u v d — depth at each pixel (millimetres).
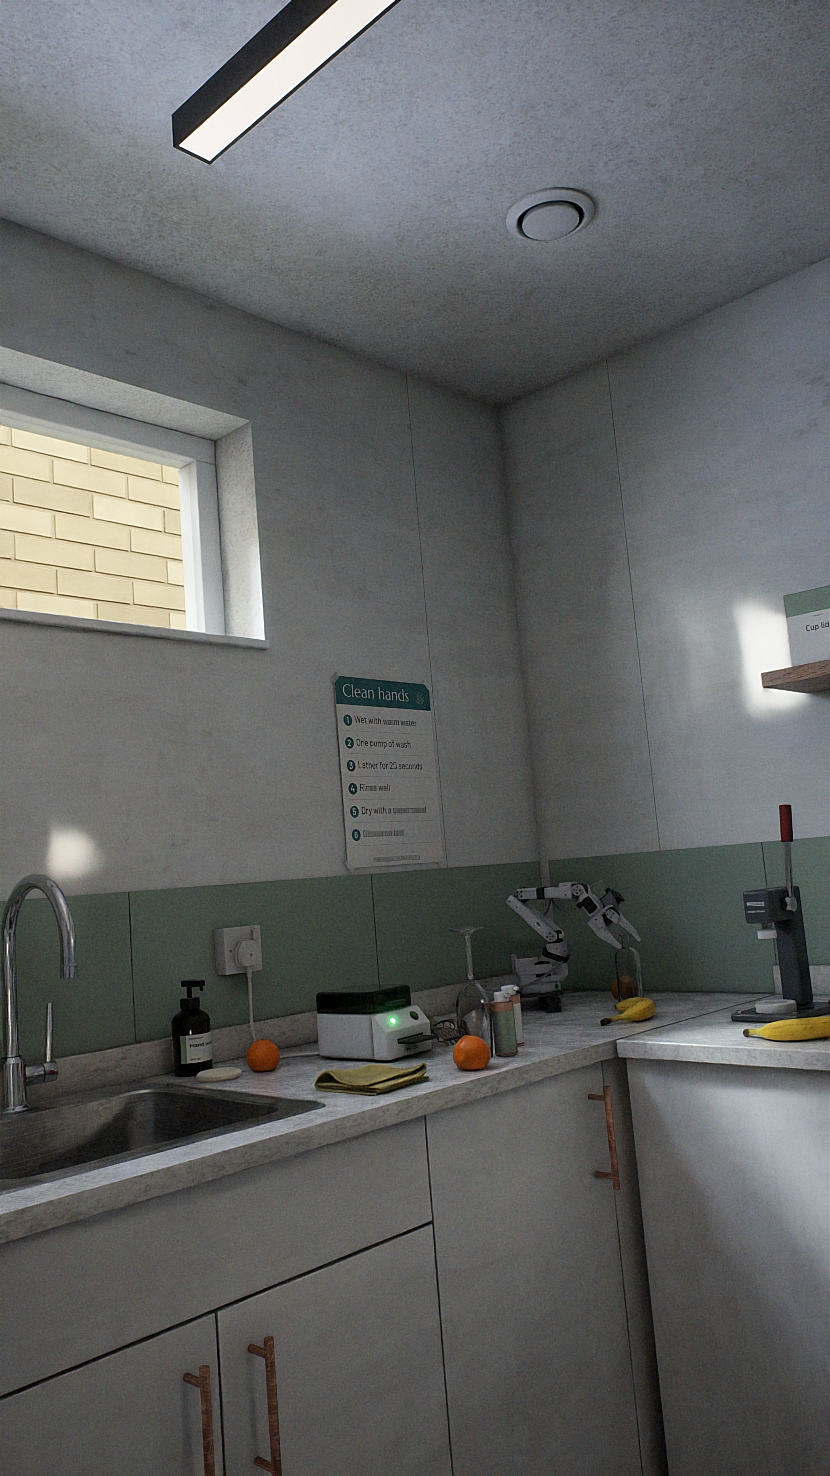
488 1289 1650
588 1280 1818
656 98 1818
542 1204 1765
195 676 2145
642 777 2627
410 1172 1574
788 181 2074
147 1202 1277
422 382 2777
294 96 1746
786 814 2066
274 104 1465
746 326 2482
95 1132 1727
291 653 2331
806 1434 1681
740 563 2470
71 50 1615
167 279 2234
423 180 1983
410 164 1935
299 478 2423
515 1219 1715
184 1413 1270
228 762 2171
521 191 2038
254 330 2393
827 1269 1668
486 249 2219
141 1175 1255
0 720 1848
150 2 1540
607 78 1762
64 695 1939
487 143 1896
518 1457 1643
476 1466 1580
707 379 2546
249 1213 1373
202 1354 1298
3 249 1985
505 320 2512
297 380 2464
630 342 2668
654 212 2138
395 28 1623
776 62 1757
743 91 1818
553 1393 1718
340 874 2336
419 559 2668
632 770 2647
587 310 2496
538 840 2836
